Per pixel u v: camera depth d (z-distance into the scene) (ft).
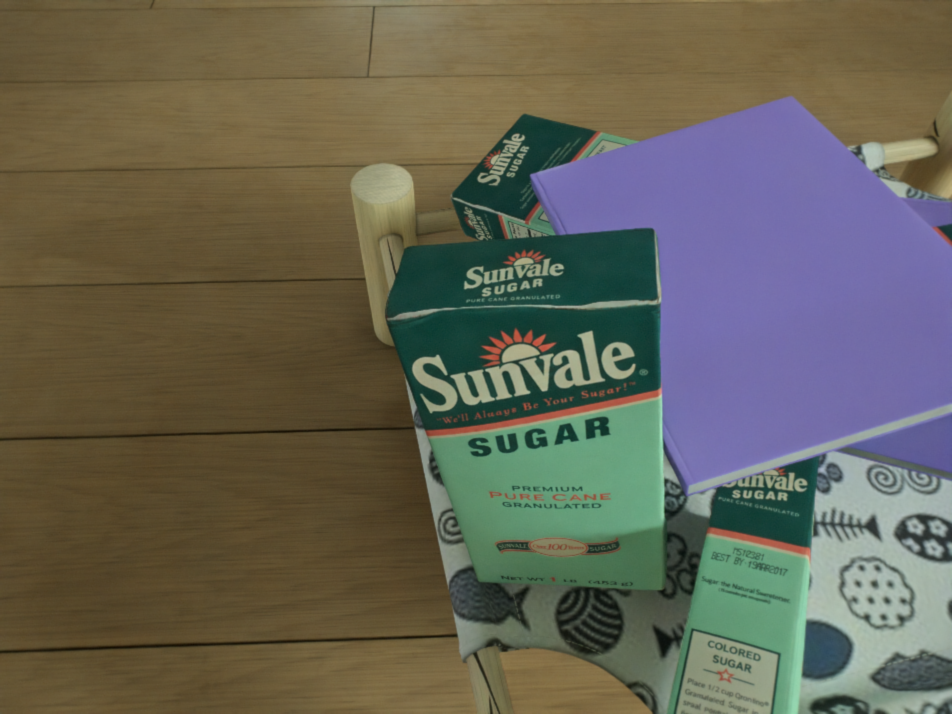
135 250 2.178
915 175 1.972
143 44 2.831
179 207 2.290
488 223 1.571
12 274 2.117
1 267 2.133
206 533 1.654
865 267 1.158
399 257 1.597
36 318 2.020
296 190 2.341
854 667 1.153
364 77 2.719
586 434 0.870
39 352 1.951
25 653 1.498
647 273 0.747
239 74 2.717
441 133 2.519
